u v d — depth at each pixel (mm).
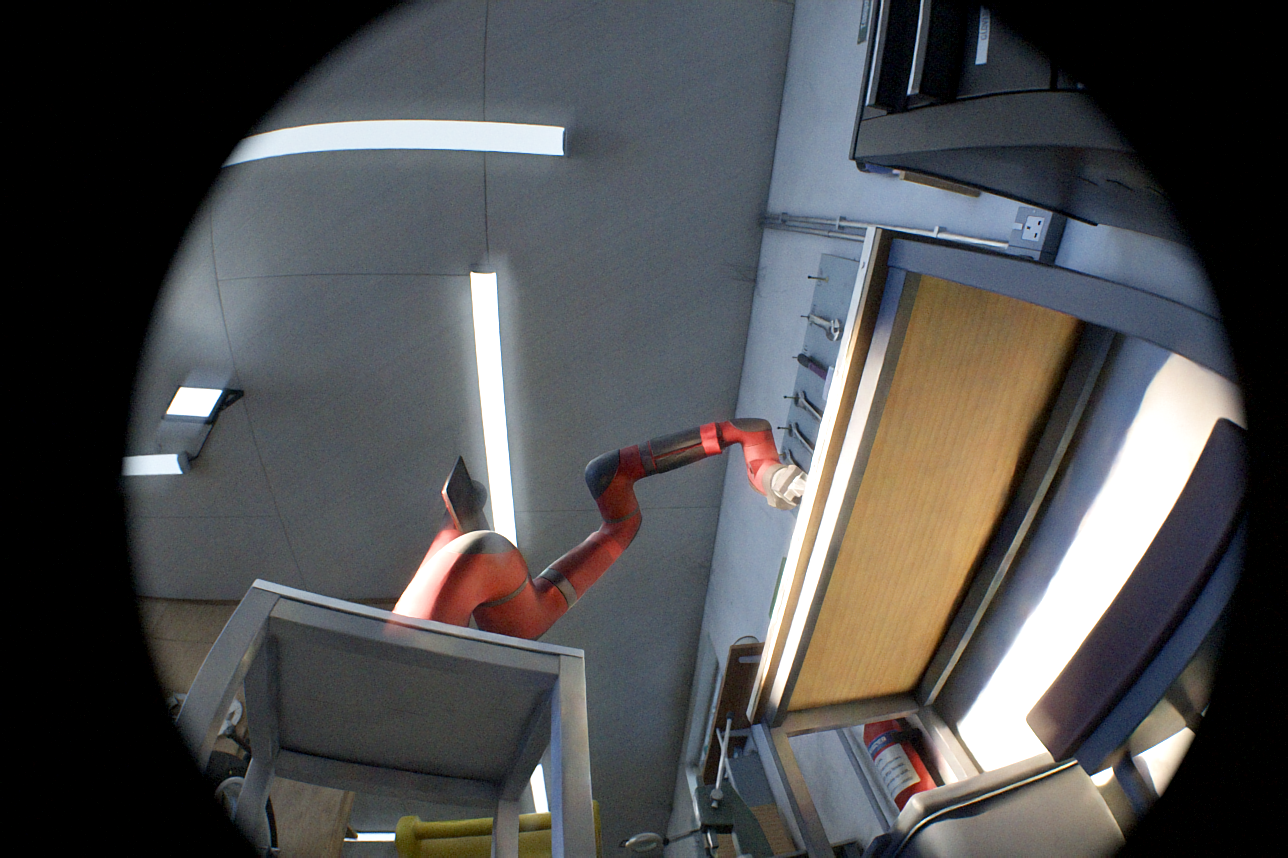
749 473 1257
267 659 528
